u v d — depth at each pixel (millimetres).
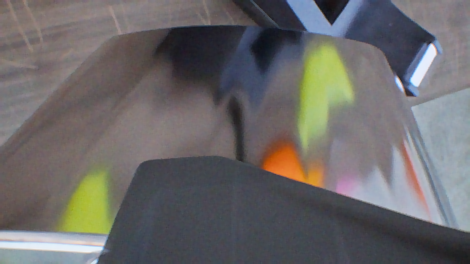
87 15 235
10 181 89
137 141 98
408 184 91
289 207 63
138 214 62
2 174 92
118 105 114
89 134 102
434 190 92
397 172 94
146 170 75
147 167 76
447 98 1665
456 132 1707
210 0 265
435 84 353
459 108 1702
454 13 357
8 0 217
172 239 59
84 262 75
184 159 78
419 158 102
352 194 86
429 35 269
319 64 138
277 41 151
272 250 56
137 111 110
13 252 76
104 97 119
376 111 117
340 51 150
